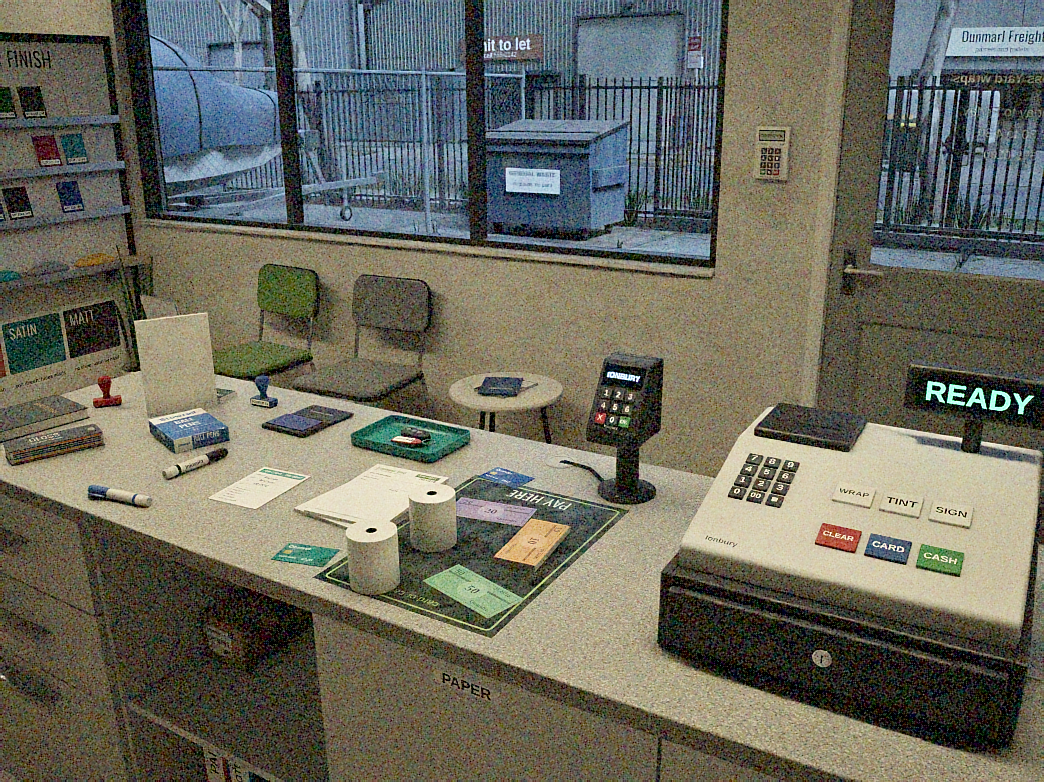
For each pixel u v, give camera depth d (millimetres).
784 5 2838
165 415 1912
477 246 3745
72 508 1482
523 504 1487
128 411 1937
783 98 2920
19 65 4097
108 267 4493
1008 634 901
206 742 1547
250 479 1584
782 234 3044
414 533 1334
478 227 3736
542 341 3651
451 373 3934
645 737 1016
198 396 1941
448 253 3768
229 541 1365
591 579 1254
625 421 1419
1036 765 886
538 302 3610
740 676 1039
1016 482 1070
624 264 3346
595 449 3663
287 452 1709
